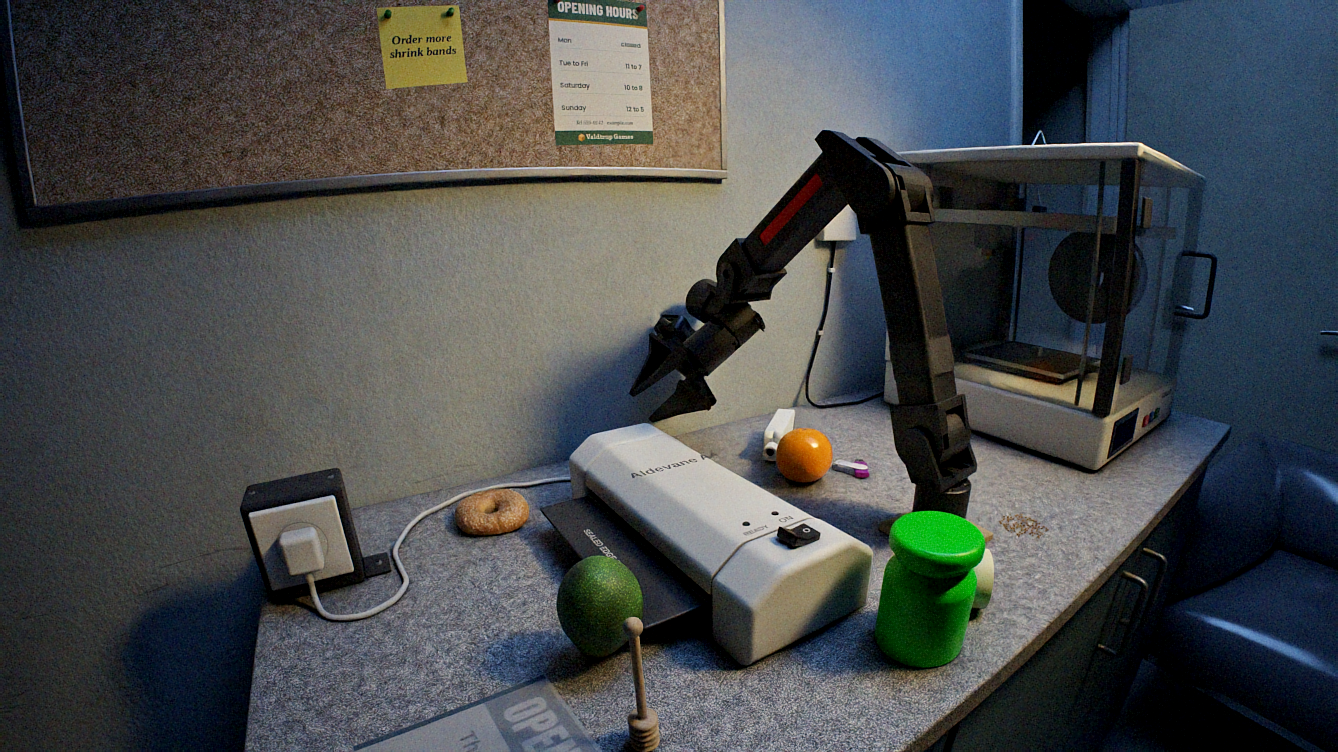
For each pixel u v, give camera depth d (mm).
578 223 787
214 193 525
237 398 599
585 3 692
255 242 573
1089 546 566
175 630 601
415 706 387
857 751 350
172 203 504
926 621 408
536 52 679
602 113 749
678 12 765
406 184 651
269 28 509
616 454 653
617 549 552
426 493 742
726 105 846
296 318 619
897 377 593
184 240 529
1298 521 1134
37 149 416
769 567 432
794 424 982
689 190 866
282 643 439
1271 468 1175
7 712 493
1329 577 991
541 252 769
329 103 568
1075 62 1919
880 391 1159
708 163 858
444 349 730
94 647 546
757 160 918
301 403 644
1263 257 1431
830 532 472
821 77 945
